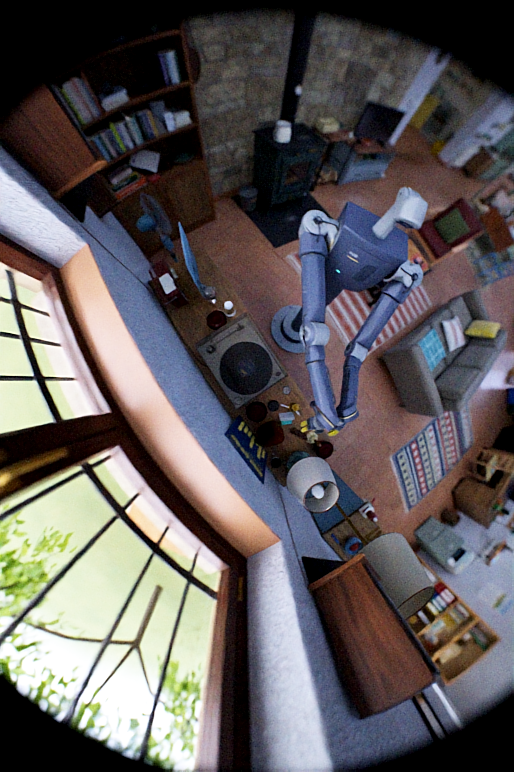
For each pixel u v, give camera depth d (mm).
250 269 1744
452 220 1297
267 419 1073
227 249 1699
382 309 684
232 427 849
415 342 1553
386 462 2078
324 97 712
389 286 632
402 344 1622
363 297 1899
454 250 1378
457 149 1472
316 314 615
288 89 519
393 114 799
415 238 1952
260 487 719
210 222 1647
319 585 392
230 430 808
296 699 112
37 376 283
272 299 1792
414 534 2285
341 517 1214
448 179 2005
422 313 2019
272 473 1145
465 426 2260
